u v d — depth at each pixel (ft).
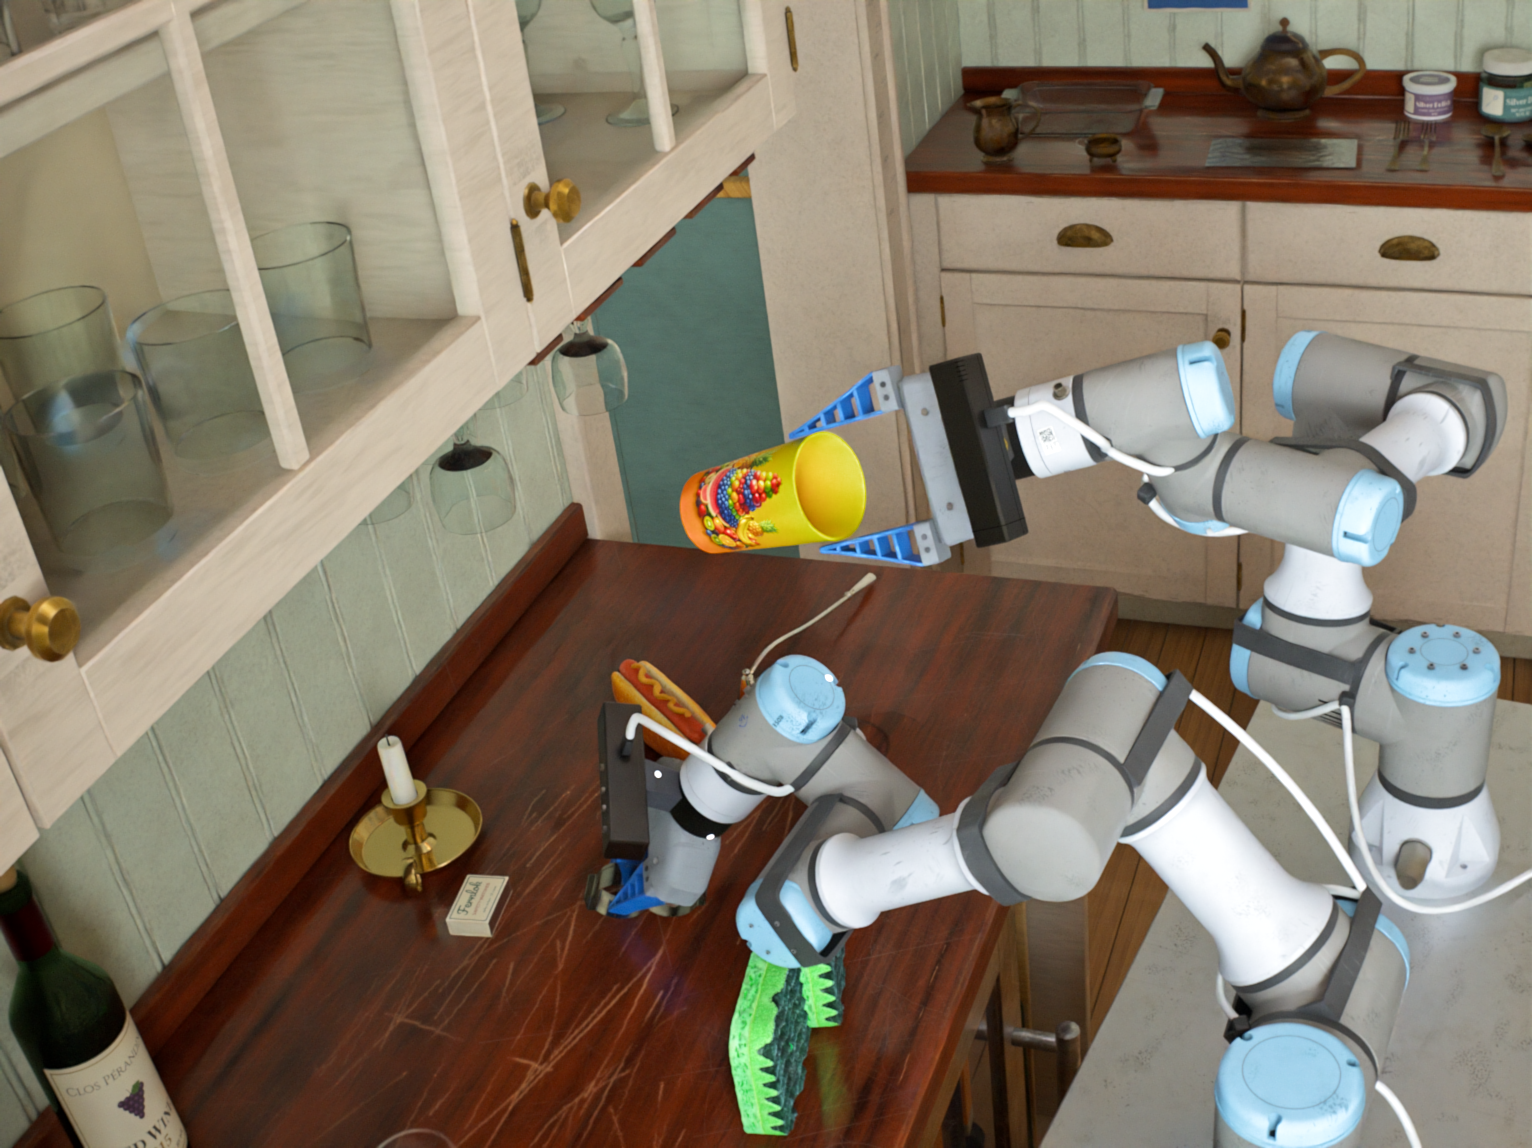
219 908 4.683
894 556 4.125
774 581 6.045
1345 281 8.936
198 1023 4.519
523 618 6.041
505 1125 4.110
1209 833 3.601
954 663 5.502
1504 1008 4.289
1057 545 10.487
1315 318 9.107
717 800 4.219
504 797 5.200
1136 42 10.066
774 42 5.032
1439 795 4.544
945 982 4.342
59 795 2.655
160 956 4.513
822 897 3.732
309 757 5.061
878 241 9.364
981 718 5.244
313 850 5.018
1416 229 8.650
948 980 4.347
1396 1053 4.221
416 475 5.476
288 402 3.128
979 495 3.755
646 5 4.290
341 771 5.157
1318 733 5.323
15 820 2.570
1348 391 4.349
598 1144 4.029
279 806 4.944
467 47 3.537
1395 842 4.648
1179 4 9.722
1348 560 3.775
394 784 4.896
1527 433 9.004
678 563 6.226
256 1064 4.369
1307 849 4.892
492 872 4.913
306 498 3.192
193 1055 4.418
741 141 4.883
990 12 10.289
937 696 5.366
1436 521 9.501
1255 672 4.775
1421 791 4.557
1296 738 5.317
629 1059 4.249
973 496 3.764
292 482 3.151
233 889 4.746
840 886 3.721
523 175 3.800
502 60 3.669
